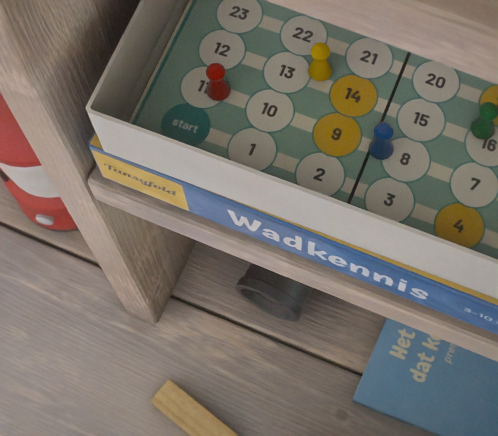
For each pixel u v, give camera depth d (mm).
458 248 502
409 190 557
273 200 543
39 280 960
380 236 528
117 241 740
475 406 890
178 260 925
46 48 514
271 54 587
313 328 933
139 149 555
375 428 901
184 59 589
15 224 981
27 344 941
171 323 941
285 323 936
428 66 580
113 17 579
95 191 638
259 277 886
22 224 980
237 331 935
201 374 924
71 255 969
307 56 586
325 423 904
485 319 563
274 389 916
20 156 821
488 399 891
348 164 563
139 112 580
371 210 554
